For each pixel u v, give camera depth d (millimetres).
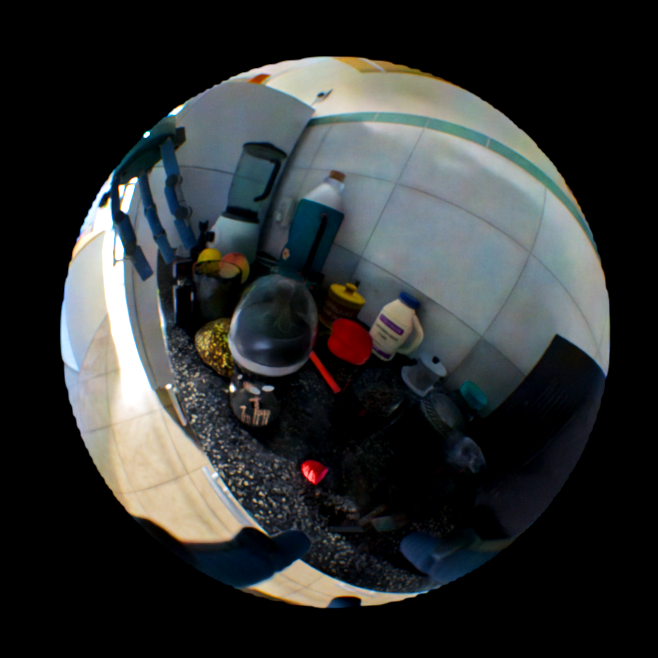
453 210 339
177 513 309
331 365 326
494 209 273
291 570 302
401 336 371
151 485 330
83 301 343
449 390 434
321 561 78
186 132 190
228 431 162
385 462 202
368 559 85
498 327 335
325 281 619
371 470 187
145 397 655
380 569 72
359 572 68
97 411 311
